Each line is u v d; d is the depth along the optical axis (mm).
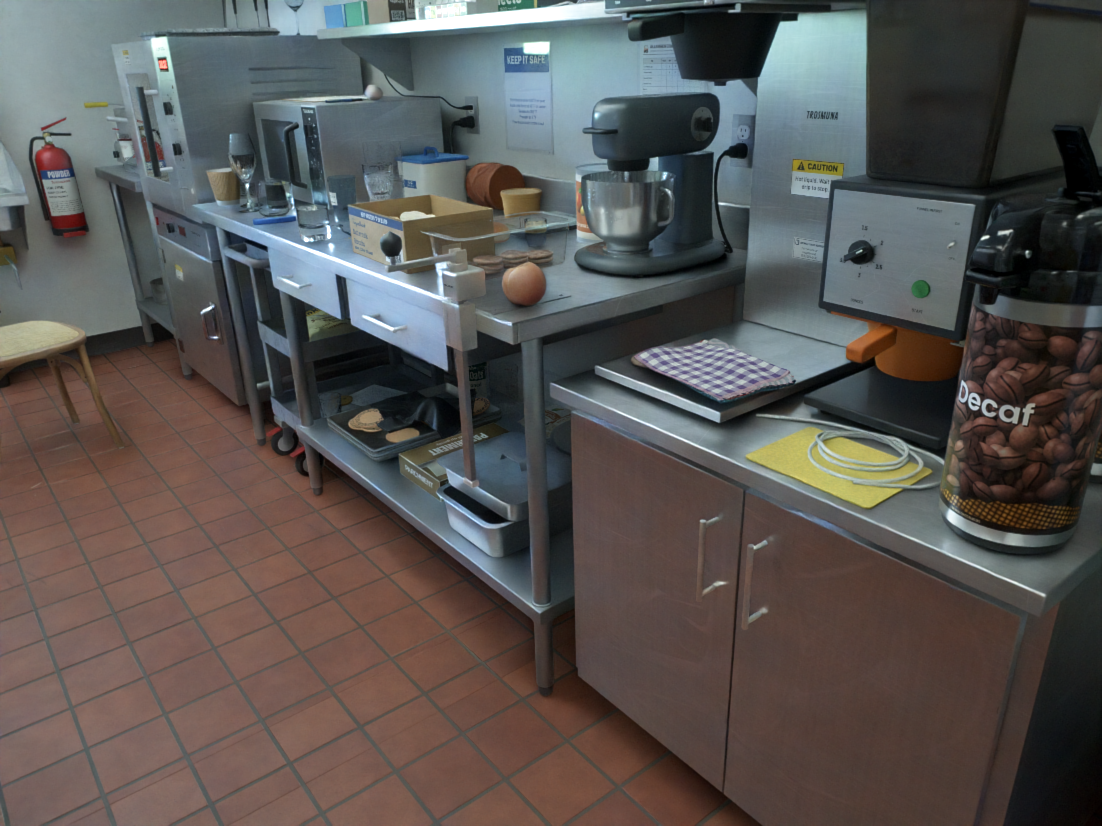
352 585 2307
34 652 2078
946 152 1138
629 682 1643
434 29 2220
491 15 2016
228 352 3141
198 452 3127
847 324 1556
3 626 2179
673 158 1826
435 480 2204
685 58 1257
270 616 2190
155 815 1616
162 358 4145
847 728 1220
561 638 2073
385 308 1890
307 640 2092
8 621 2198
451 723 1820
